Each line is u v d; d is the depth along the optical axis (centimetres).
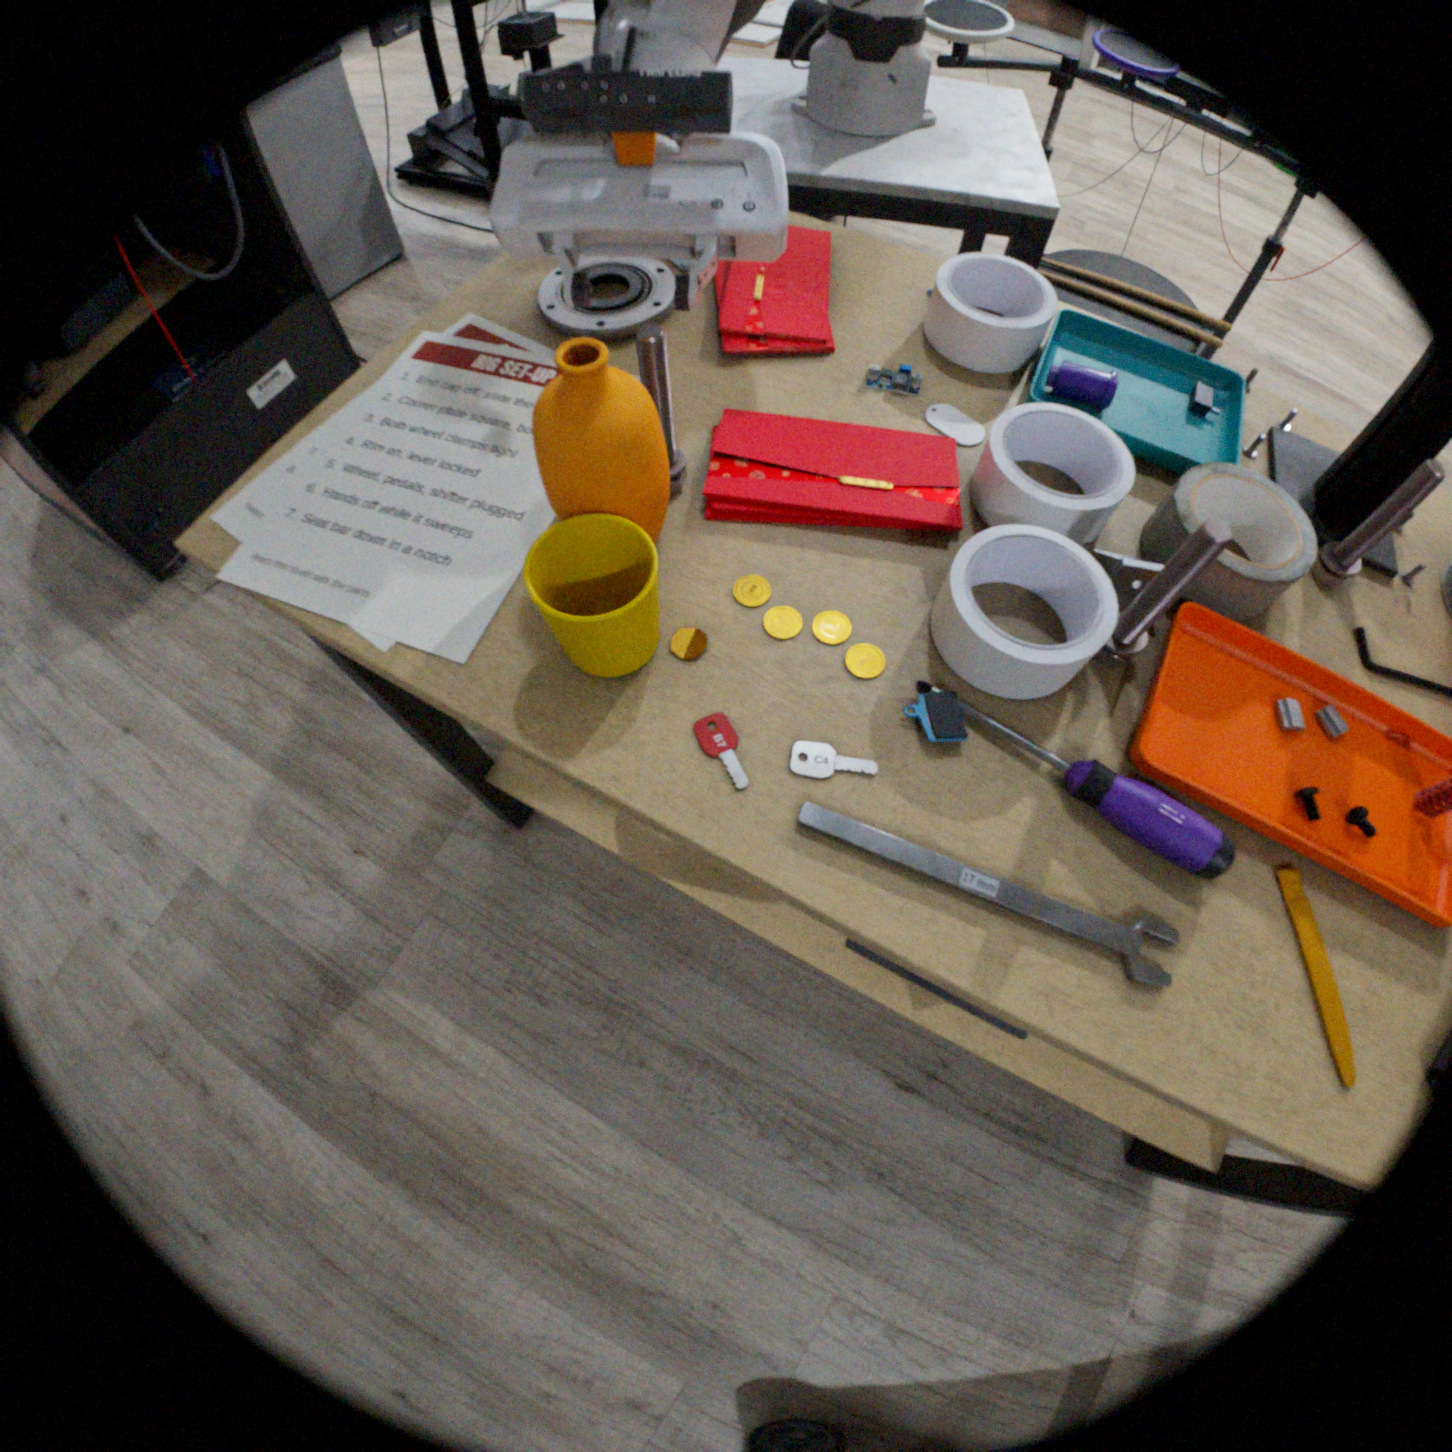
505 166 42.2
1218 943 35.6
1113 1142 94.0
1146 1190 91.0
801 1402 79.9
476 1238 88.2
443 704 41.3
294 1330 80.5
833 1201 91.2
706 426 51.1
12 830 110.6
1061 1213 90.1
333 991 101.9
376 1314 82.9
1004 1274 86.8
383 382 53.1
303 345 133.4
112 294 123.3
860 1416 78.9
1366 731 40.8
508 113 161.3
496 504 47.6
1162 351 54.2
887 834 37.3
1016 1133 94.9
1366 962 34.9
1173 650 43.0
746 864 37.3
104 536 119.8
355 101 240.2
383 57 267.1
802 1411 79.3
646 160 40.8
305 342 133.4
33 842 109.9
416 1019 100.6
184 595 132.8
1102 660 42.6
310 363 137.1
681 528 47.0
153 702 122.4
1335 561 44.7
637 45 39.5
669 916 107.8
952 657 41.7
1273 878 37.1
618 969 104.4
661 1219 90.0
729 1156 93.7
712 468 47.7
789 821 38.4
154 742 118.9
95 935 103.6
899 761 40.0
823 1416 79.0
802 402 52.3
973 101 83.3
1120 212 200.5
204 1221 86.2
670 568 45.6
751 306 55.3
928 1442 76.7
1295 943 35.5
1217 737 40.5
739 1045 100.1
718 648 43.0
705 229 42.2
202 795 114.8
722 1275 87.1
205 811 113.6
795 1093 97.3
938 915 36.3
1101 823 38.5
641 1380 80.9
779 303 55.6
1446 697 42.4
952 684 42.1
